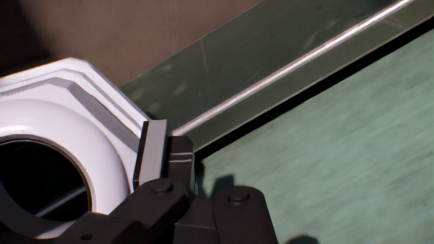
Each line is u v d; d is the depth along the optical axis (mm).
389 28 319
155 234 218
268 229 211
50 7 360
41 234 301
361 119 318
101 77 295
